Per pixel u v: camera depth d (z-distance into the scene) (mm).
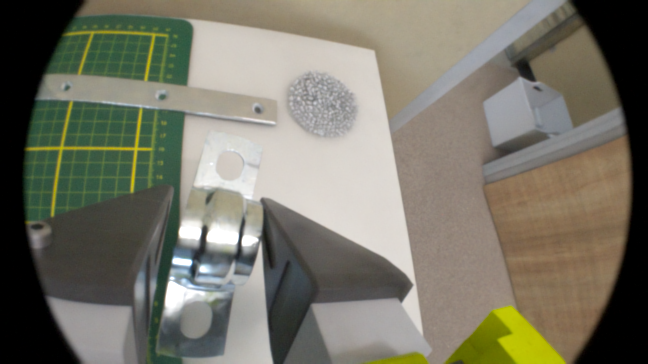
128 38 183
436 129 1347
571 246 975
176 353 82
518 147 1485
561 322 1016
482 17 275
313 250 65
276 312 70
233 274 81
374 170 234
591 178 880
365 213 219
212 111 188
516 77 1851
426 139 1301
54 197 140
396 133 1240
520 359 54
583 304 923
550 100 1513
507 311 70
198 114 186
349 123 238
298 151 212
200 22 212
